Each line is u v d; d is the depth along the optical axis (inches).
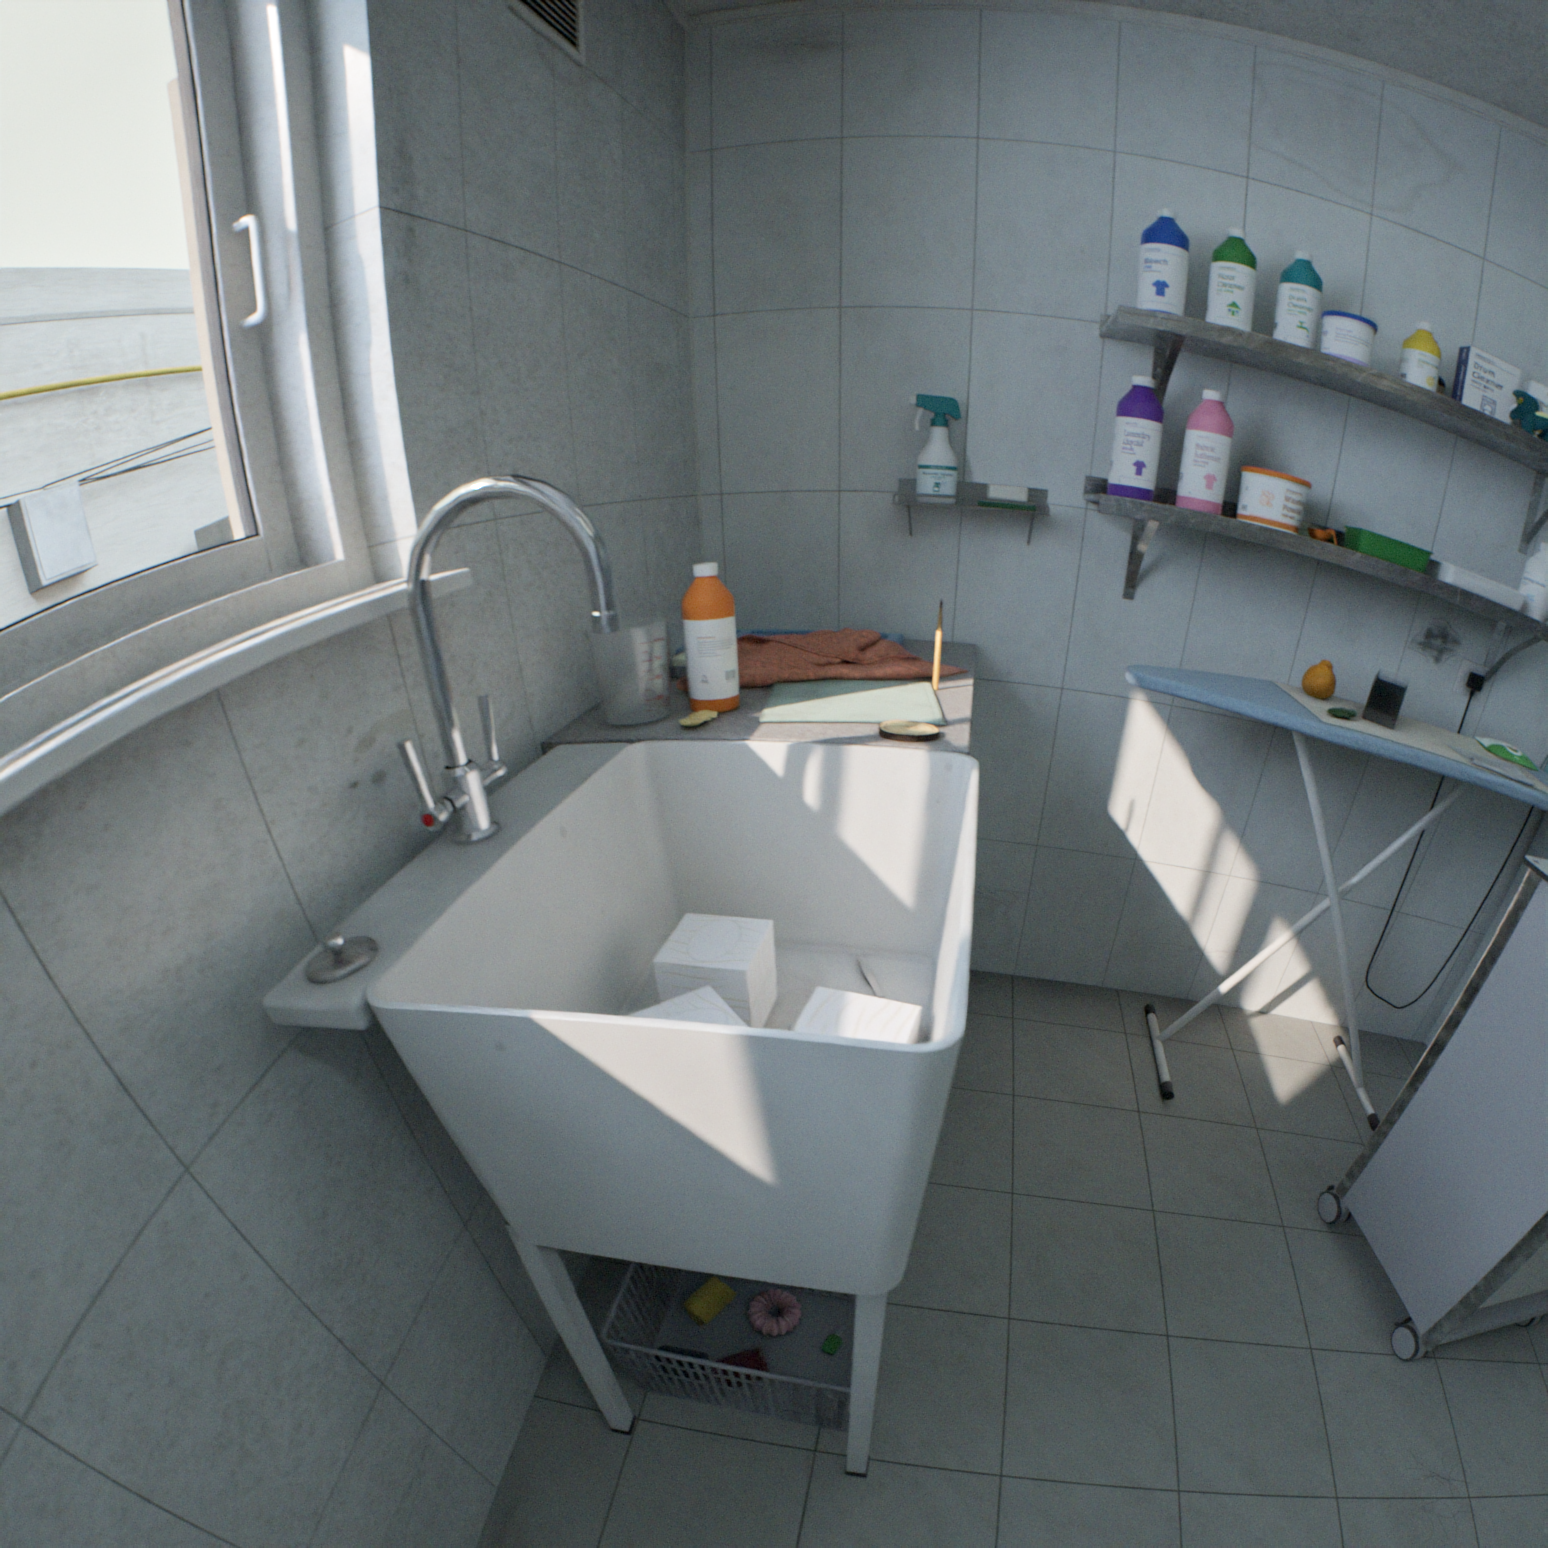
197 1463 21.00
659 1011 32.16
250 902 21.44
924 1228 58.51
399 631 24.78
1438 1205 45.23
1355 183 18.85
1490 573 39.70
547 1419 47.53
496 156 14.27
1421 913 65.13
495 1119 24.36
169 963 18.59
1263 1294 54.10
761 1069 20.54
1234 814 63.03
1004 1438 47.14
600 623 21.68
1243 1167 62.90
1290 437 37.48
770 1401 45.69
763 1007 38.45
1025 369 38.42
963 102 21.04
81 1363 16.38
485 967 27.43
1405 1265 48.80
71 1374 15.99
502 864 27.45
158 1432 19.33
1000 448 43.68
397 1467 33.55
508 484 18.05
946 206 28.64
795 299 35.99
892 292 34.94
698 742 36.23
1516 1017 36.93
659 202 26.67
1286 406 35.64
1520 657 43.87
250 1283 23.78
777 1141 22.89
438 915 24.34
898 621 55.93
